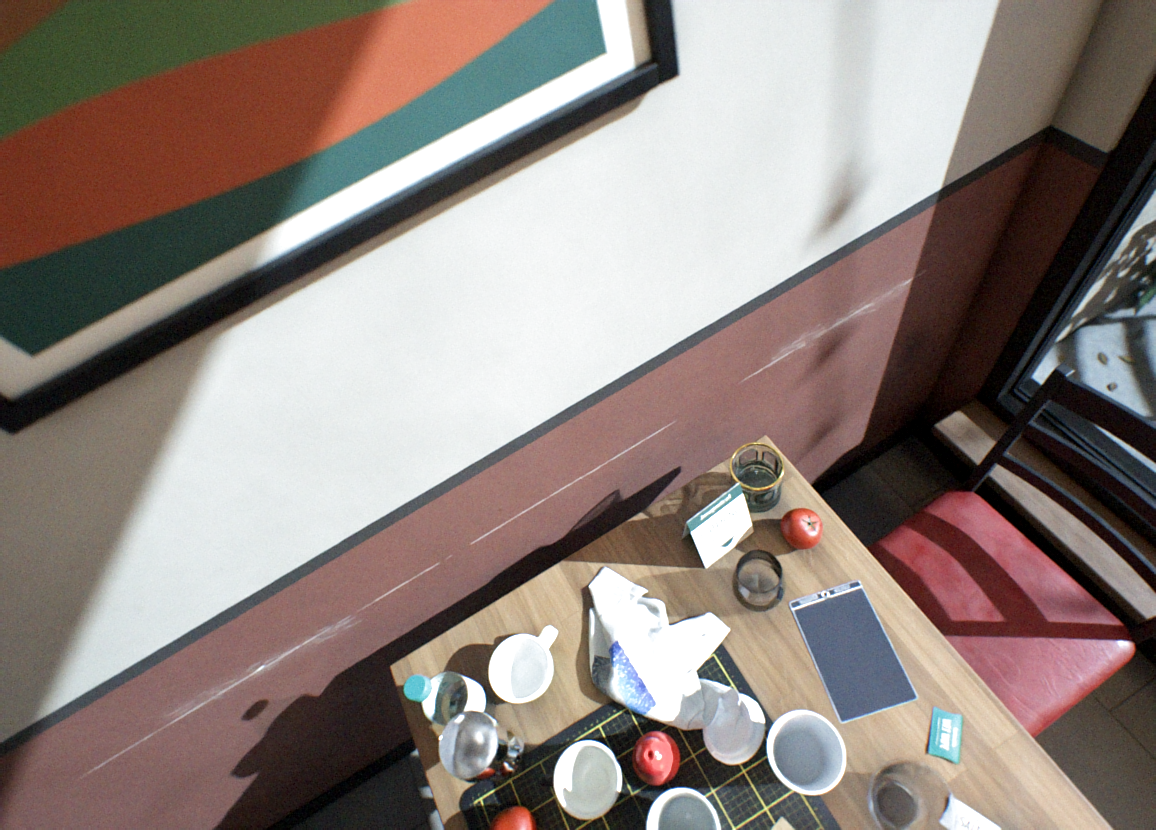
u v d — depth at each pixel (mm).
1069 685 1049
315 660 1059
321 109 456
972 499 1246
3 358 469
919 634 885
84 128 396
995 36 774
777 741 830
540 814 865
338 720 1283
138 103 401
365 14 427
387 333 647
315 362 628
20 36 351
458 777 815
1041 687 1054
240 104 429
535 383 822
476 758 860
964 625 1123
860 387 1378
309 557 849
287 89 436
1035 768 777
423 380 719
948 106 828
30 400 491
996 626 1111
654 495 1250
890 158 848
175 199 451
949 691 841
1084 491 1354
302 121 455
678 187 699
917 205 965
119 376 513
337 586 932
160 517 671
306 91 443
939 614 1141
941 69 769
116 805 1080
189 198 455
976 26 745
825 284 998
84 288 463
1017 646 1088
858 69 702
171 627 811
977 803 772
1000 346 1339
